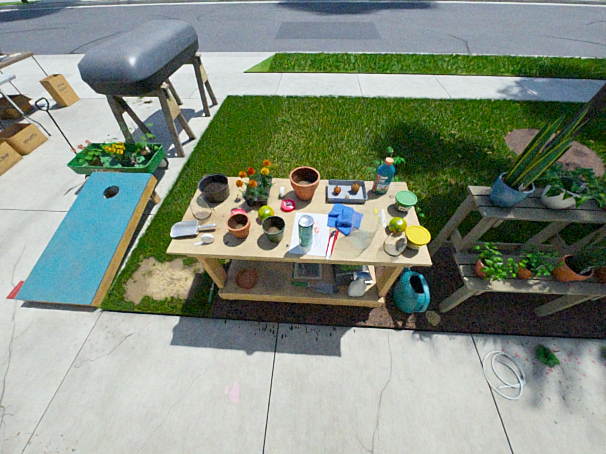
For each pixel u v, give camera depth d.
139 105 3.763
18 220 2.234
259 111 3.440
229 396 1.352
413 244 0.994
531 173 1.020
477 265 1.274
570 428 1.232
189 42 2.794
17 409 1.314
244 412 1.305
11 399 1.343
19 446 1.213
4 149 2.704
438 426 1.254
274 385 1.384
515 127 3.124
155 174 2.641
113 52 2.043
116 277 1.781
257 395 1.354
